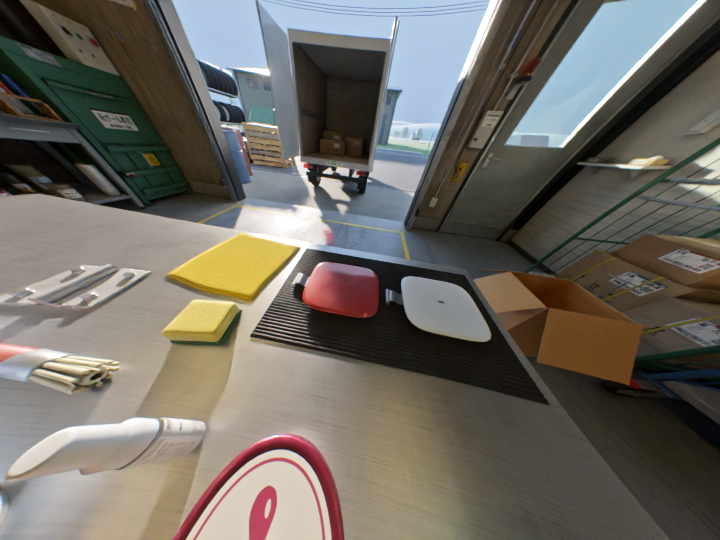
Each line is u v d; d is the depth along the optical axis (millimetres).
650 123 1540
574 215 1809
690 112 1406
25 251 337
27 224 399
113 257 344
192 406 183
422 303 299
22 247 344
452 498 155
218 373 207
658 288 1057
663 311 1022
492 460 175
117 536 134
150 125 2221
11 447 164
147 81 1969
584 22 1358
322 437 173
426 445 177
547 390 231
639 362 966
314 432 175
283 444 133
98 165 2062
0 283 283
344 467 160
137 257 350
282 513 112
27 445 164
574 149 1764
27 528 139
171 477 151
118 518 139
